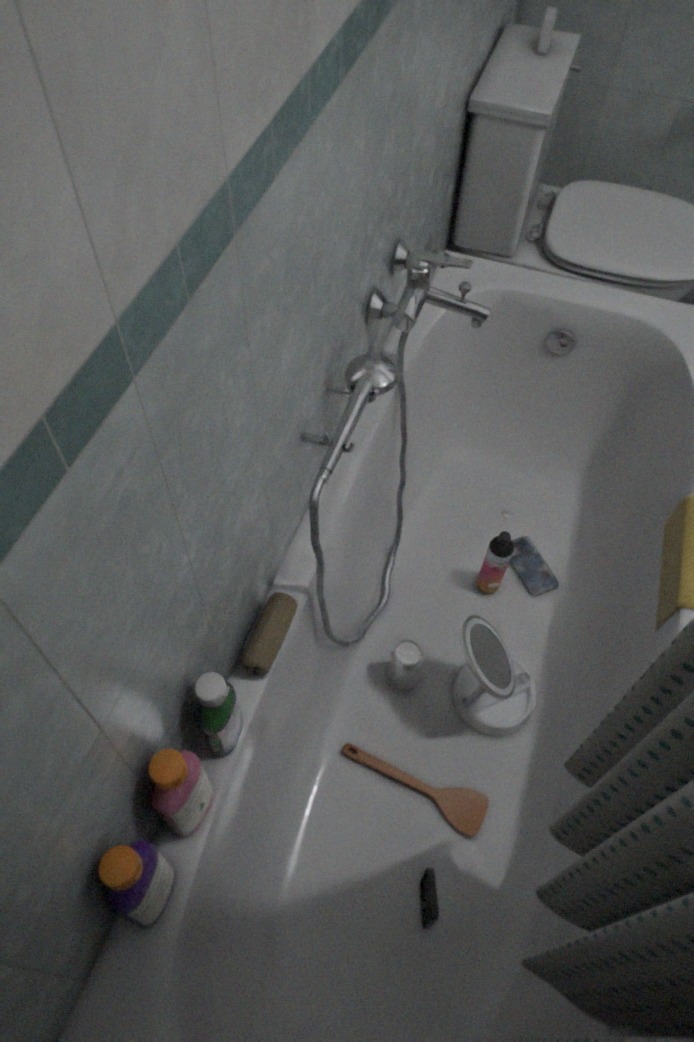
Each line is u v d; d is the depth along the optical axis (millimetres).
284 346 954
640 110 2102
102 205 508
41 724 632
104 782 800
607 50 2017
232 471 901
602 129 2171
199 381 736
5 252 433
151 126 537
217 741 1036
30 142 428
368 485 1497
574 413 1844
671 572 1331
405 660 1499
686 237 1943
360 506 1476
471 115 1721
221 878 1133
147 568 745
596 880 858
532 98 1676
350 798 1466
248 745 1131
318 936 1331
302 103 788
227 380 804
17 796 630
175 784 878
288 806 1420
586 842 1034
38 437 512
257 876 1316
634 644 1419
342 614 1549
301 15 726
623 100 2096
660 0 1899
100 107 478
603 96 2104
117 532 662
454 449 1930
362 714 1559
